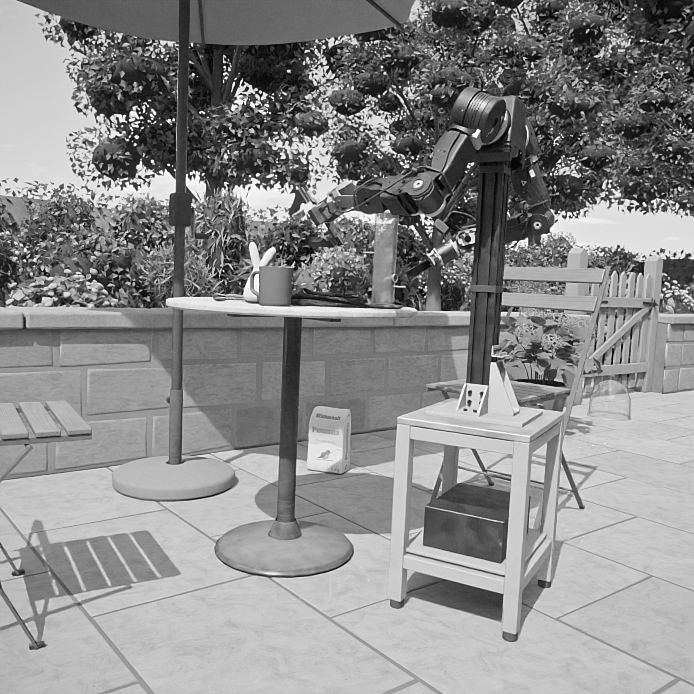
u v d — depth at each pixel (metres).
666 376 5.583
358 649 1.512
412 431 1.653
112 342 2.785
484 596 1.794
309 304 1.770
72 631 1.532
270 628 1.585
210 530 2.173
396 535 1.689
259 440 3.262
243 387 3.180
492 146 1.626
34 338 2.602
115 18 3.085
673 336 5.586
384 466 3.015
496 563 1.632
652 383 5.654
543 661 1.496
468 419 1.669
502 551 1.629
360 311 1.689
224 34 3.359
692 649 1.573
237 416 3.177
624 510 2.554
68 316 2.643
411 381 3.835
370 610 1.689
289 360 1.970
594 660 1.509
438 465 3.074
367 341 3.610
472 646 1.544
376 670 1.434
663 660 1.520
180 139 2.500
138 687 1.338
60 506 2.330
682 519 2.481
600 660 1.511
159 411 2.941
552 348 3.845
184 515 2.296
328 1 3.006
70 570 1.839
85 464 2.768
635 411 4.703
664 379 5.580
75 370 2.708
